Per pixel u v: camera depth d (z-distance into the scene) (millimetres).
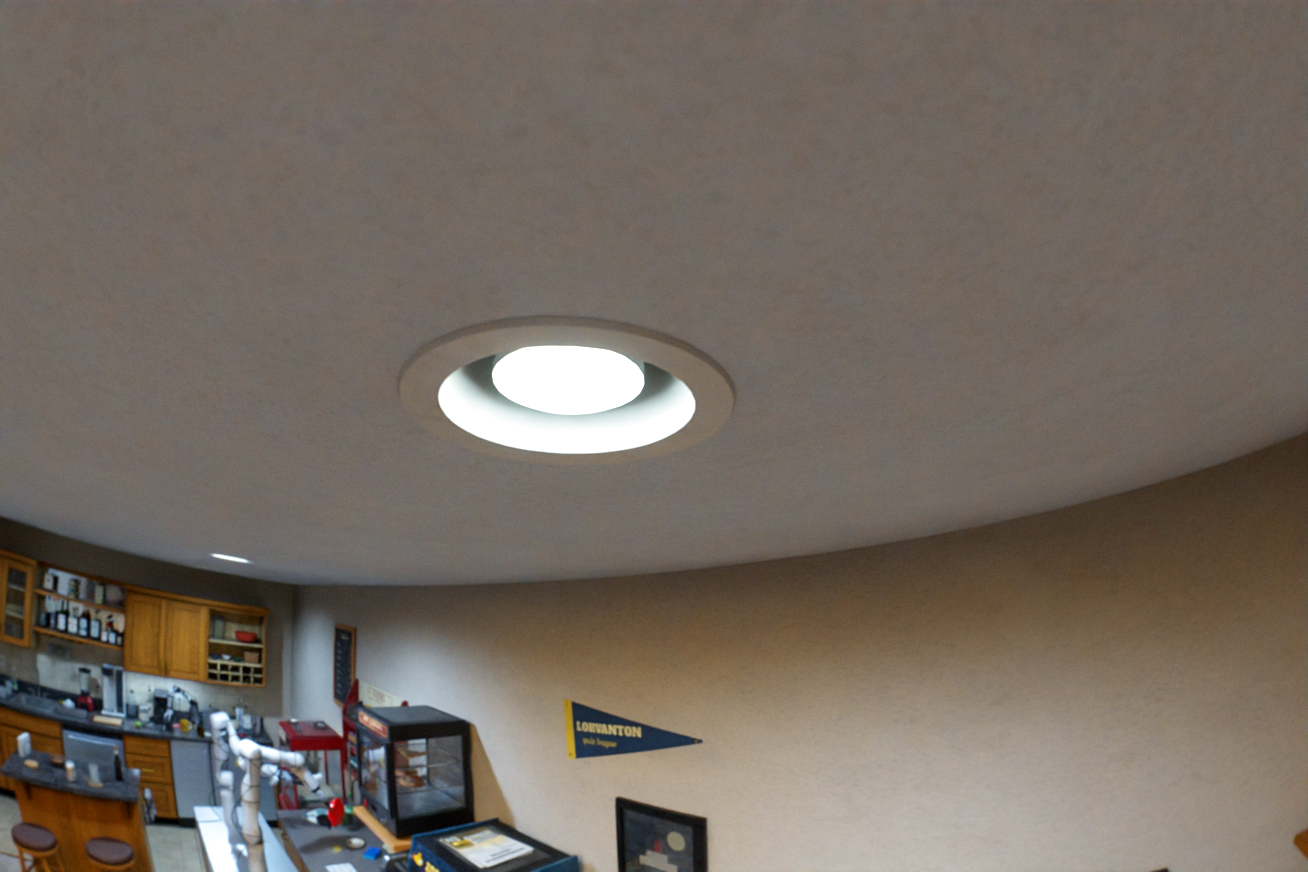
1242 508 531
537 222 149
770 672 1143
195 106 80
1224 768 390
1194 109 71
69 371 185
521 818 1521
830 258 168
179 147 90
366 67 88
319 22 73
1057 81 84
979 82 92
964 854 704
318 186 121
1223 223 108
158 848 1663
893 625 991
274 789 2985
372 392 258
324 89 90
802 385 269
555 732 1531
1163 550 645
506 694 1737
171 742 2396
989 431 352
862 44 89
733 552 1013
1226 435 403
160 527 874
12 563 1717
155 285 142
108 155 79
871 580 1054
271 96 87
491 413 334
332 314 185
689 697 1262
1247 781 331
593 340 216
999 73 88
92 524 1035
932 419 323
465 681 1926
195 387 231
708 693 1231
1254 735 365
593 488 470
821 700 1041
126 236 112
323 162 113
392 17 77
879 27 84
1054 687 725
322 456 363
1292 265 108
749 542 875
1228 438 419
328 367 227
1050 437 373
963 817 742
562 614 1653
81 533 1566
